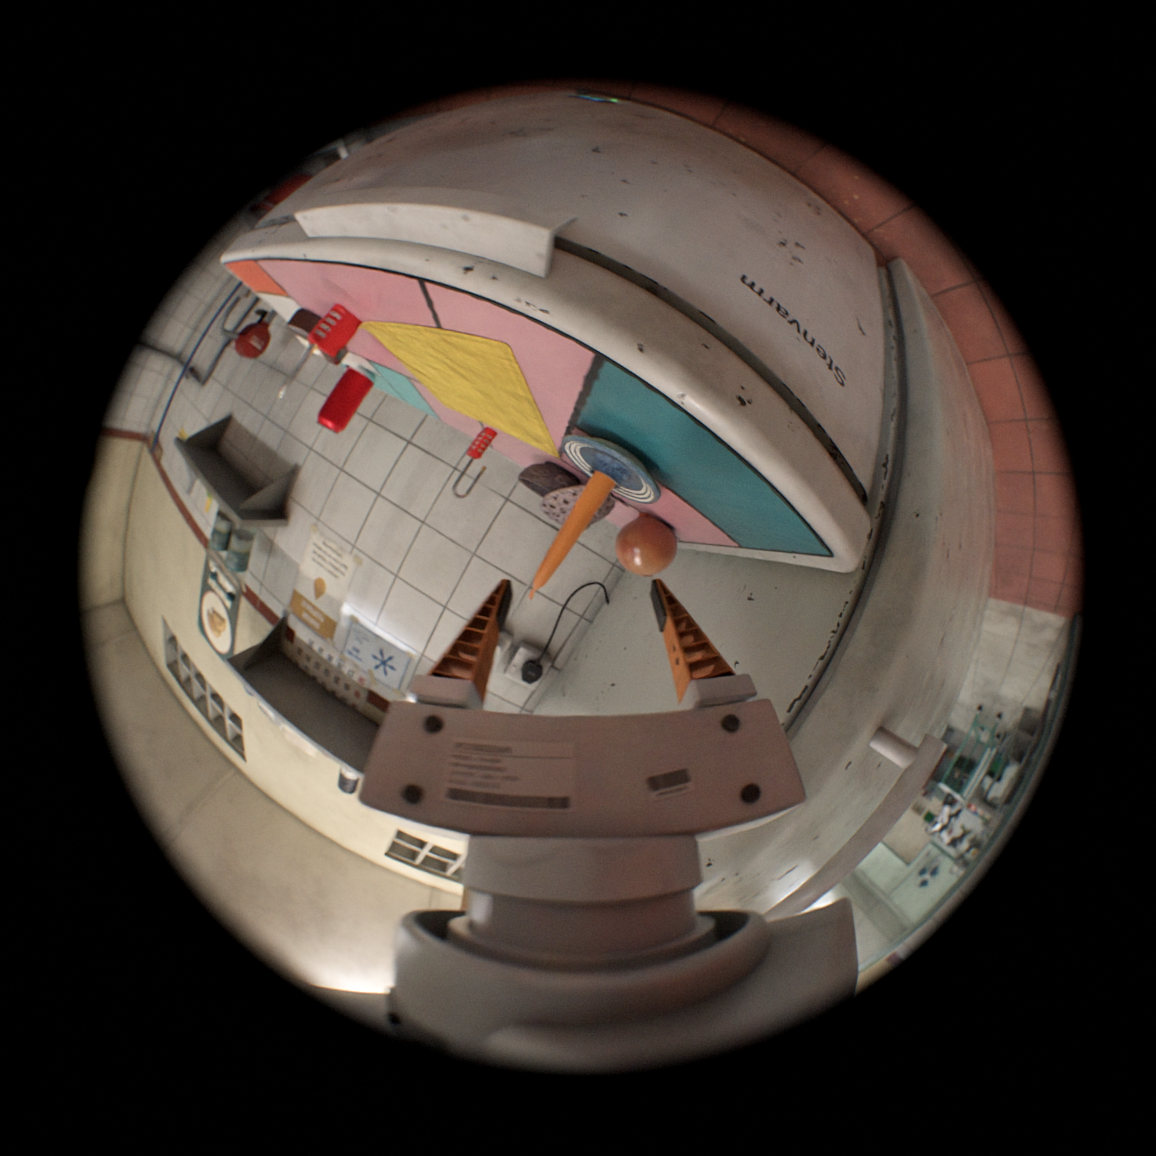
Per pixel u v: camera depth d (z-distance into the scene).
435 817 0.059
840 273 0.132
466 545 0.692
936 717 0.191
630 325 0.116
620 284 0.111
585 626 0.764
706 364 0.124
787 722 0.188
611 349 0.124
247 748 0.616
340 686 0.676
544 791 0.070
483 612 0.154
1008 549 0.309
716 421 0.136
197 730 0.507
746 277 0.121
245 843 0.331
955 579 0.140
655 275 0.115
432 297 0.121
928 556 0.122
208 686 0.575
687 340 0.121
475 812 0.063
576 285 0.108
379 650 0.686
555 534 0.721
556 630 0.754
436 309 0.135
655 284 0.118
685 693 0.113
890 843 2.322
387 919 0.514
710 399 0.129
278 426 0.533
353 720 0.649
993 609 0.499
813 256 0.125
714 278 0.120
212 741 0.560
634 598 0.589
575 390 0.181
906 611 0.129
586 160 0.081
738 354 0.139
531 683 0.691
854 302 0.139
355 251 0.077
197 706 0.543
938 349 0.113
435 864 0.899
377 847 0.771
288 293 0.119
